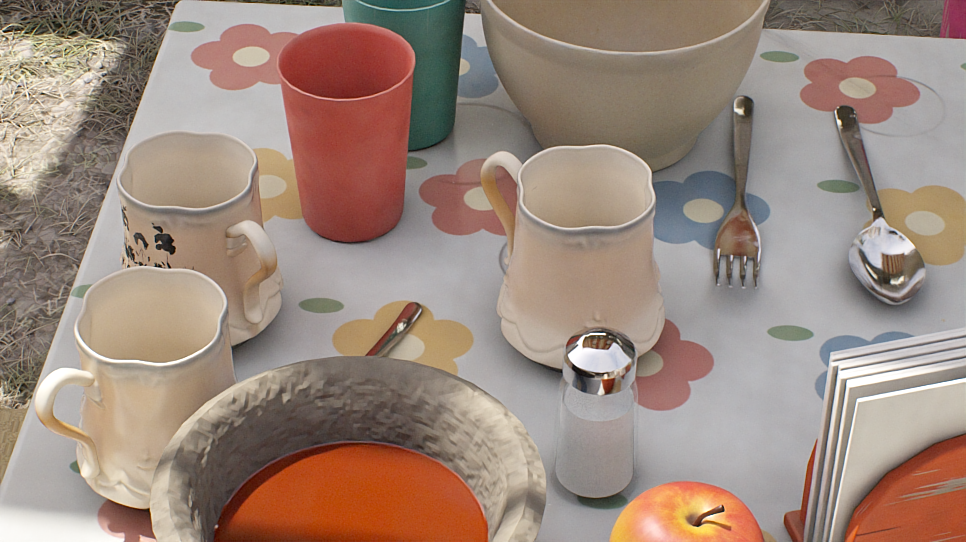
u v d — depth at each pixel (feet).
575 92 3.648
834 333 3.546
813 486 3.051
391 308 3.592
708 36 3.993
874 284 3.629
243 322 3.445
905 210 3.805
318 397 3.047
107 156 7.950
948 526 3.013
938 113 4.038
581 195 3.484
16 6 8.673
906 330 3.553
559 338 3.389
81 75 8.364
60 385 3.021
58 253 7.428
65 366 3.476
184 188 3.526
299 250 3.711
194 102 4.057
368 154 3.587
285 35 4.237
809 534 3.111
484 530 2.949
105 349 3.216
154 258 3.363
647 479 3.281
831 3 8.779
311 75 3.697
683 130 3.751
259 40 4.223
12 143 8.012
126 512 3.222
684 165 3.907
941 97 4.079
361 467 3.045
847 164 3.911
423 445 3.058
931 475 2.931
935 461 2.915
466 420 2.994
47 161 7.925
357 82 3.733
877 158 3.926
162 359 3.309
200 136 3.455
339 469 3.041
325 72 3.711
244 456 3.012
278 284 3.516
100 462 3.169
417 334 3.541
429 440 3.050
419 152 3.935
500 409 2.978
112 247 3.716
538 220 3.281
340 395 3.053
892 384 2.878
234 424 2.986
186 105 4.049
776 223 3.775
